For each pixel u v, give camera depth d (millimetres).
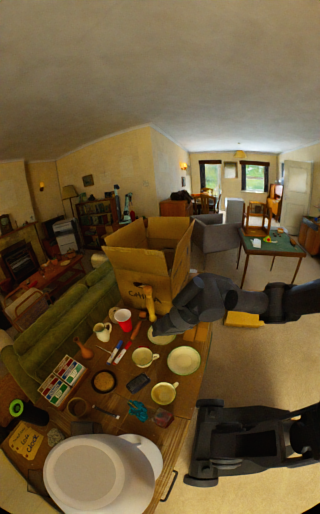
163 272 635
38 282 1651
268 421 202
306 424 115
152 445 222
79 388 405
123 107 1505
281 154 3879
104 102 1282
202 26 316
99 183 3084
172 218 1002
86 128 1941
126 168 2736
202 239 2235
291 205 3025
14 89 521
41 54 340
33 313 908
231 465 152
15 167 2097
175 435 256
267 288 404
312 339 909
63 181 3433
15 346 445
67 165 3179
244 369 924
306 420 126
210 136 3141
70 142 2381
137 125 2244
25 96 674
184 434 256
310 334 966
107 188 3069
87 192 3298
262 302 367
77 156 2976
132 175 2760
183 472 292
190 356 534
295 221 3083
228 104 1426
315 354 763
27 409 208
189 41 465
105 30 323
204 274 392
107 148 2670
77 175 3198
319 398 419
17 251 2417
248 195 5464
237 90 1048
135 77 903
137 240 966
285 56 355
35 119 1126
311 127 1357
